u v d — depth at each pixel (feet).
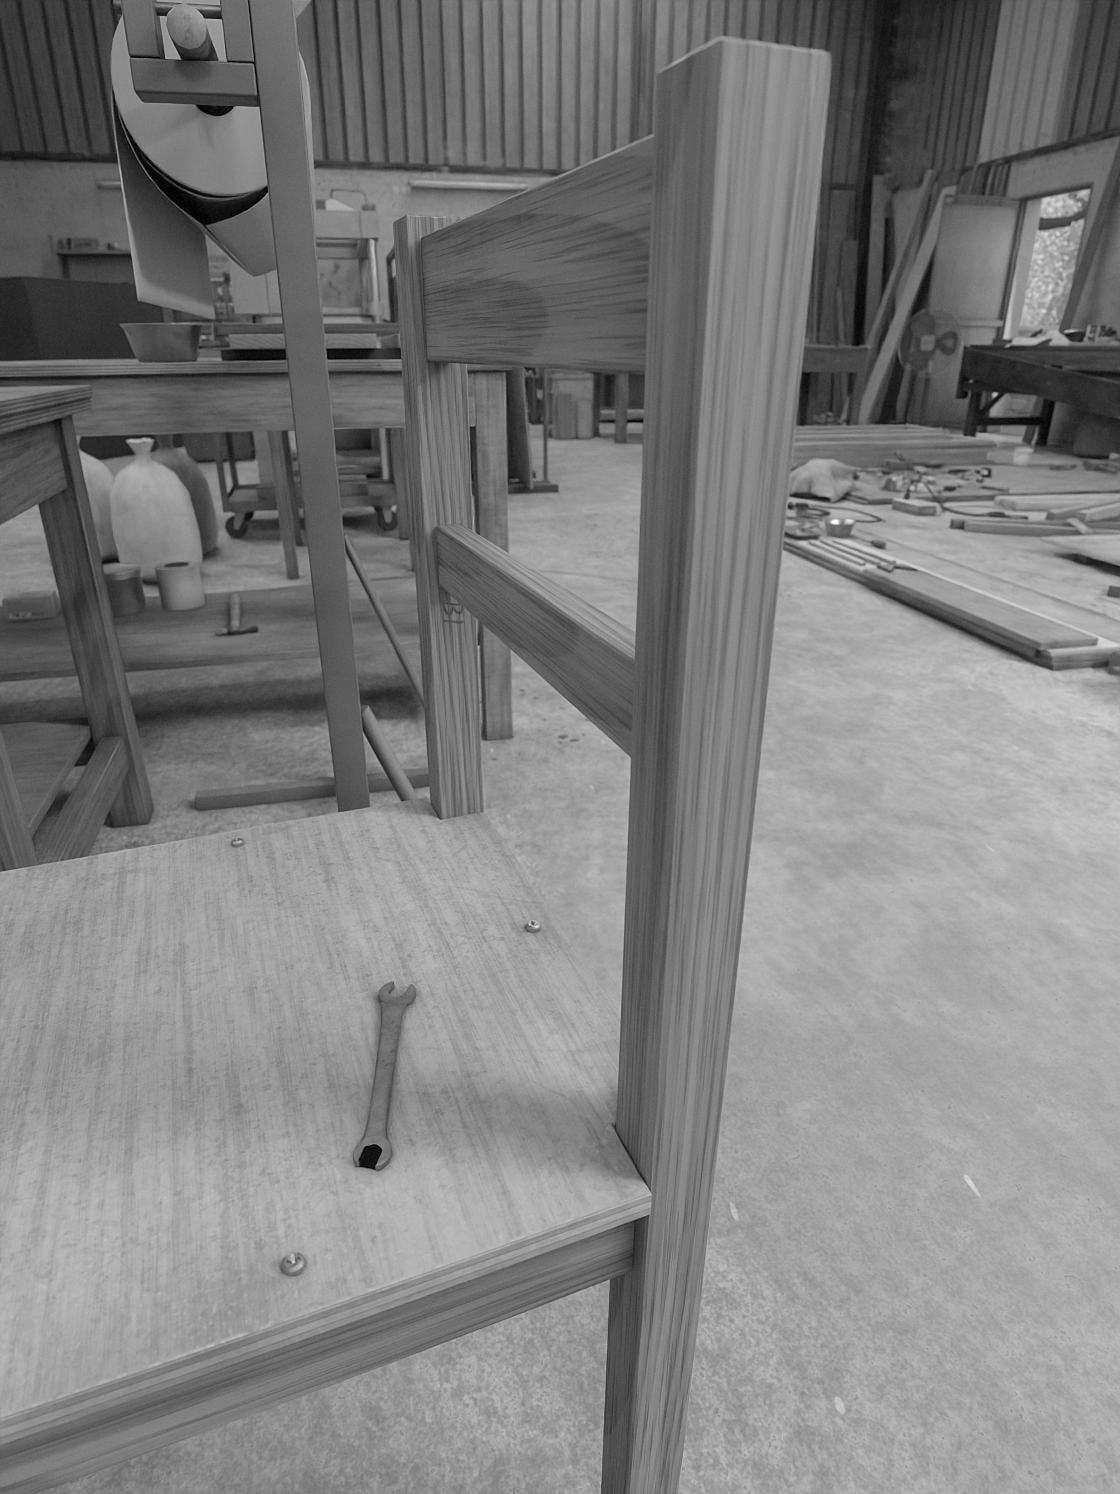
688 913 1.167
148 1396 1.188
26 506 3.839
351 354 5.500
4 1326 1.154
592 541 12.941
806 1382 2.428
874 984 3.972
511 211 1.355
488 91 29.242
